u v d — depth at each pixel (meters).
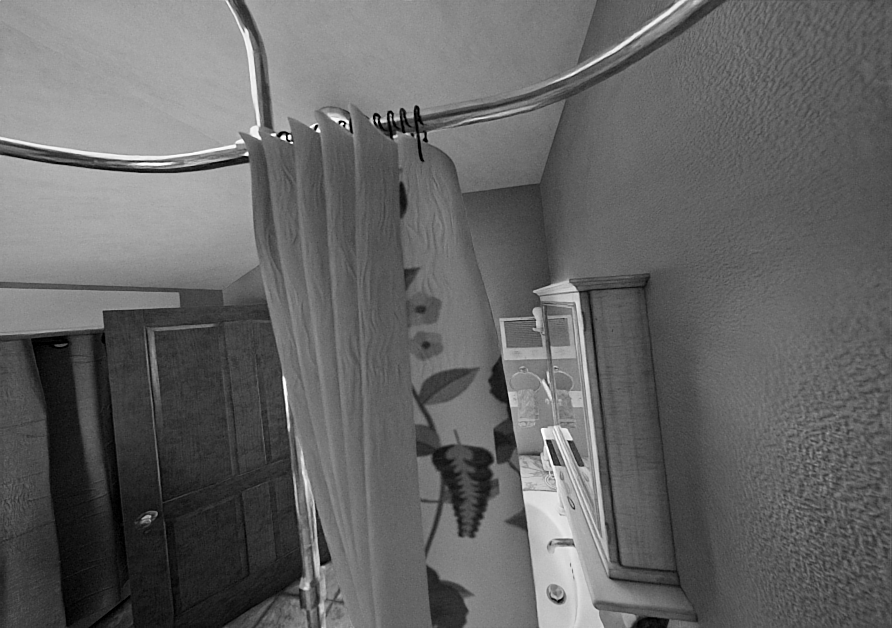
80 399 1.180
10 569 0.987
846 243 0.208
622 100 0.513
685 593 0.484
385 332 0.223
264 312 1.446
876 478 0.205
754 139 0.270
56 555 1.061
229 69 0.679
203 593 1.220
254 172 0.216
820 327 0.231
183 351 1.238
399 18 0.584
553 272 1.355
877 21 0.179
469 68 0.719
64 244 1.009
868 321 0.200
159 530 1.149
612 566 0.520
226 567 1.275
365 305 0.206
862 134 0.192
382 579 0.223
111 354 1.102
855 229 0.202
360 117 0.197
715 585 0.401
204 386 1.274
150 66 0.658
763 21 0.249
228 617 1.266
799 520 0.267
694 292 0.378
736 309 0.313
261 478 1.384
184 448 1.216
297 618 1.271
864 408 0.208
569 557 0.871
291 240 0.233
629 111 0.493
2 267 0.972
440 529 0.248
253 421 1.381
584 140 0.733
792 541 0.276
